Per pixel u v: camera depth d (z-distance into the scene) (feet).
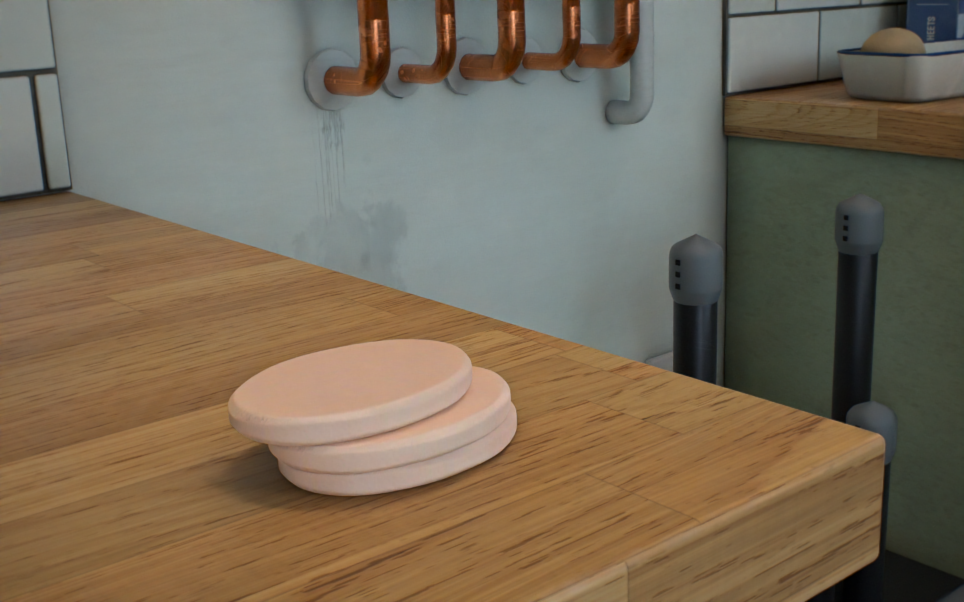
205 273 1.804
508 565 0.882
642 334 3.902
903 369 3.639
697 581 0.945
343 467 0.982
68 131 2.575
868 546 1.109
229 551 0.921
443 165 3.248
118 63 2.619
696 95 3.860
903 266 3.568
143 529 0.963
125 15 2.609
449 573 0.874
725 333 4.170
